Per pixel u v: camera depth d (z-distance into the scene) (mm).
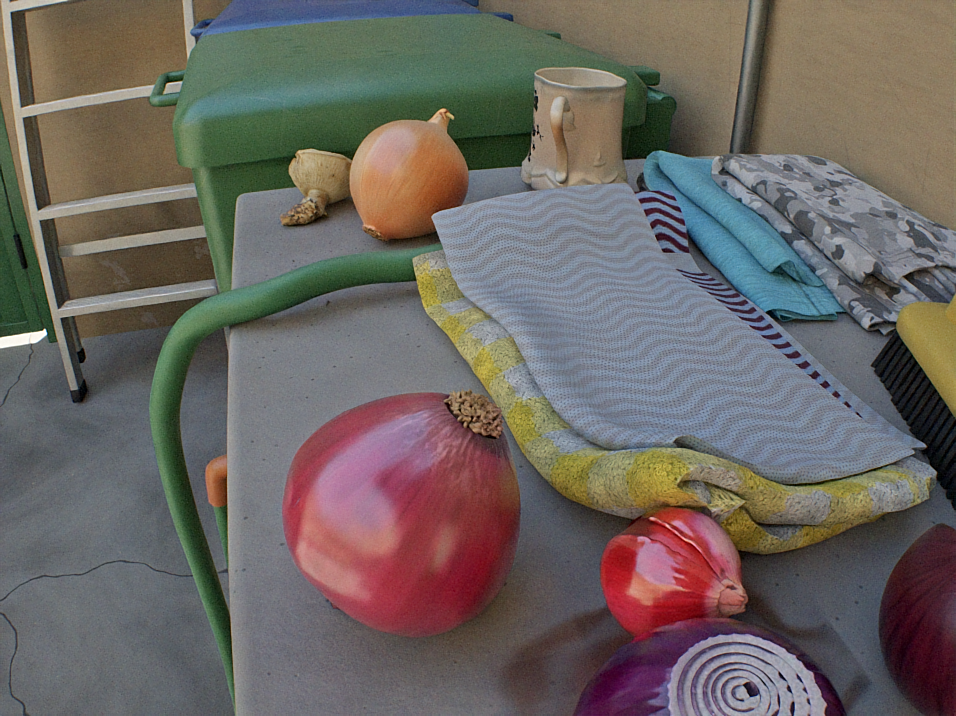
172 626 1155
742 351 346
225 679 1075
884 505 250
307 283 393
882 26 522
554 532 274
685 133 863
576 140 519
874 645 223
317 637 231
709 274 460
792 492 236
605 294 392
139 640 1123
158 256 1886
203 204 649
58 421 1618
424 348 382
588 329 361
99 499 1406
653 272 419
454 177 462
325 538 198
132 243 1648
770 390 319
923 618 186
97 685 1035
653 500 232
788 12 634
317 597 245
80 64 1564
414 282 444
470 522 201
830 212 468
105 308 1598
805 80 633
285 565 257
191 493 469
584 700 171
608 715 157
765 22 652
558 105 485
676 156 536
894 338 352
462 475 203
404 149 448
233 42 839
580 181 530
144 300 1619
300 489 207
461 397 222
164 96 719
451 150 462
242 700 209
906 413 327
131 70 1614
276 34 855
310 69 663
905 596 197
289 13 1088
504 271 403
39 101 1575
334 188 522
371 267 410
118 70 1603
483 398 224
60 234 1768
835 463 269
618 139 533
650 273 418
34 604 1159
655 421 300
